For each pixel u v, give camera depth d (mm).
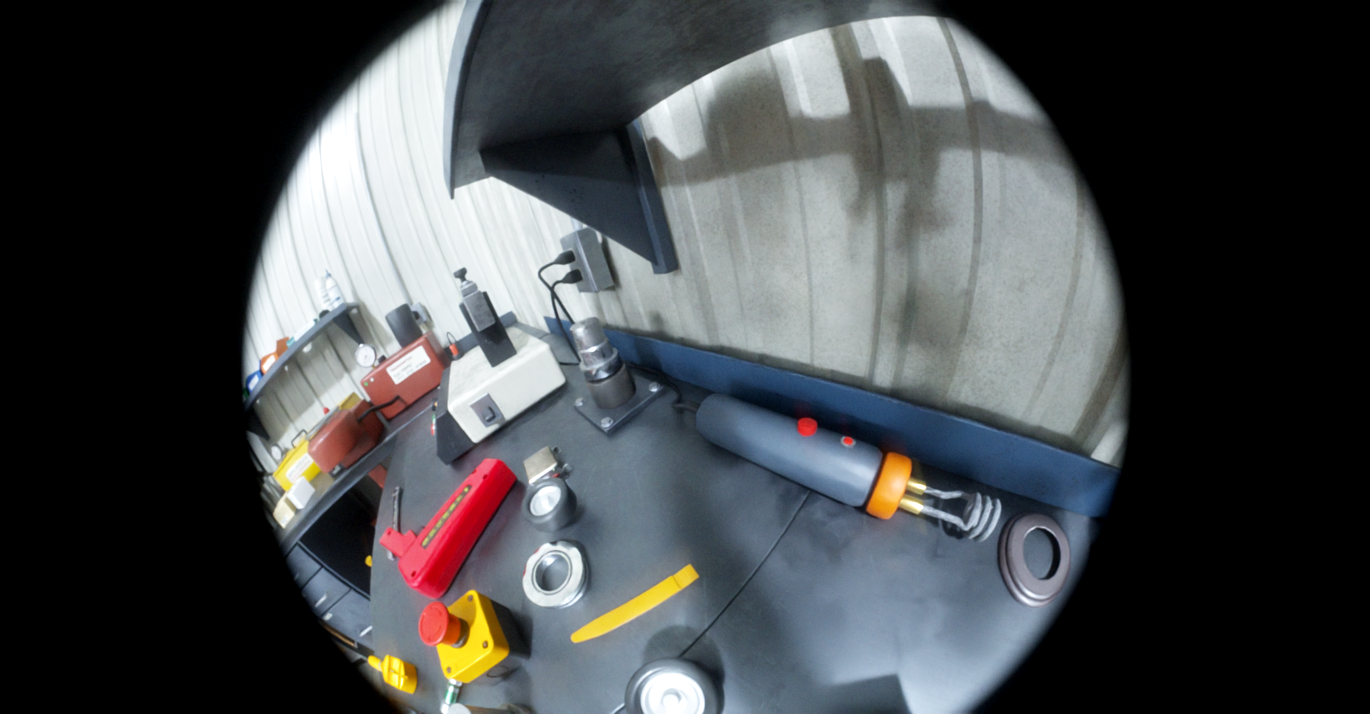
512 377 446
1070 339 90
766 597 168
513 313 1356
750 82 172
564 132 211
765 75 160
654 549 226
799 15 74
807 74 139
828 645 123
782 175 218
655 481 296
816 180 198
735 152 232
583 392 505
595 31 78
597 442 375
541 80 109
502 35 53
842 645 119
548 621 172
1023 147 61
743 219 276
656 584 196
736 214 275
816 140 176
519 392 461
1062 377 104
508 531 264
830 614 142
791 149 195
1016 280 118
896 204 154
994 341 153
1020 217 93
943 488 186
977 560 120
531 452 386
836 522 204
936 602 114
